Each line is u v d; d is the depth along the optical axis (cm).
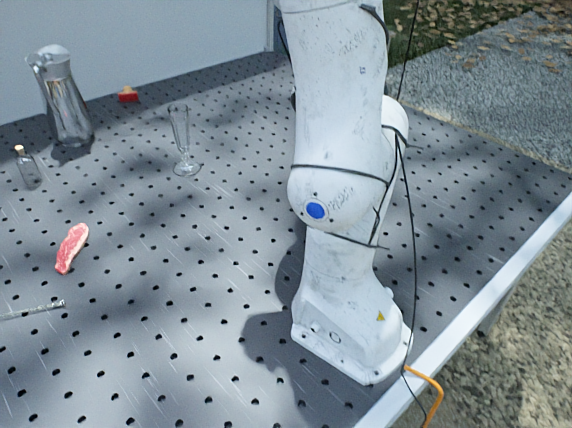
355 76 44.8
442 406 137.7
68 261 83.5
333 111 46.0
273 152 118.9
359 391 65.6
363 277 65.4
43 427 60.0
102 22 131.9
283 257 87.4
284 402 63.9
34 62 101.5
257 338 72.4
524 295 175.5
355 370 67.4
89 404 62.7
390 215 99.1
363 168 46.5
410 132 130.4
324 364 69.0
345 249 59.8
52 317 74.3
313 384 66.3
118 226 93.2
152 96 144.5
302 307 69.7
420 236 93.7
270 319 75.5
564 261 191.3
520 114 306.6
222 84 155.0
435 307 78.7
